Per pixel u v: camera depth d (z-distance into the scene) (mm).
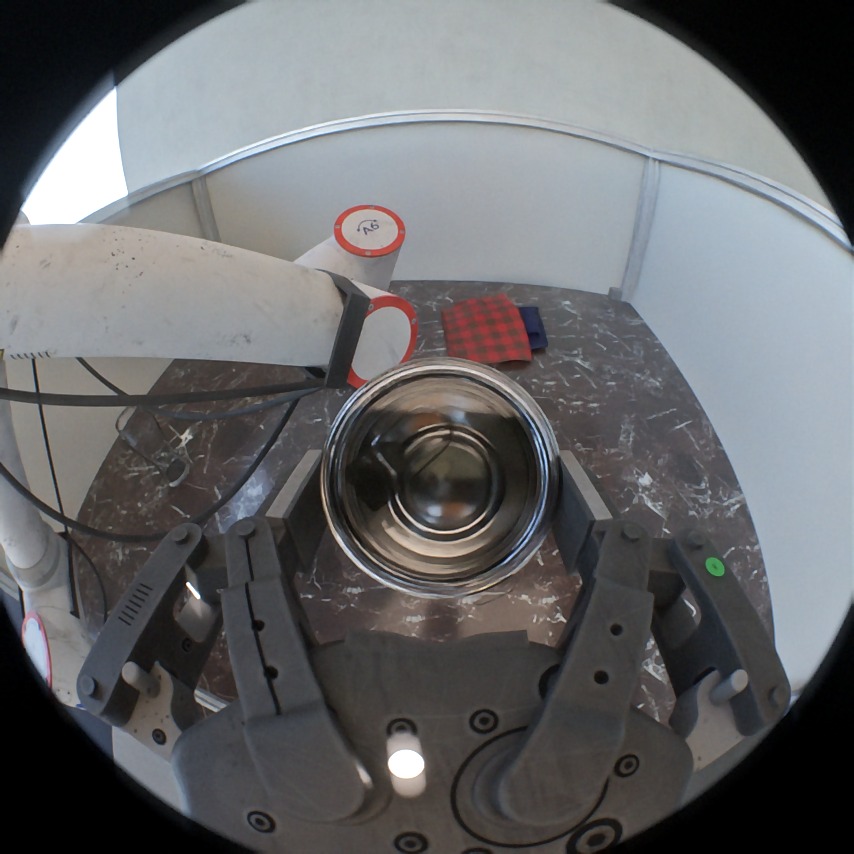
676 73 254
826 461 194
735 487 428
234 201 767
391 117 574
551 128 545
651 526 410
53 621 109
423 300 899
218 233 850
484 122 582
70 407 413
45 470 325
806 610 154
